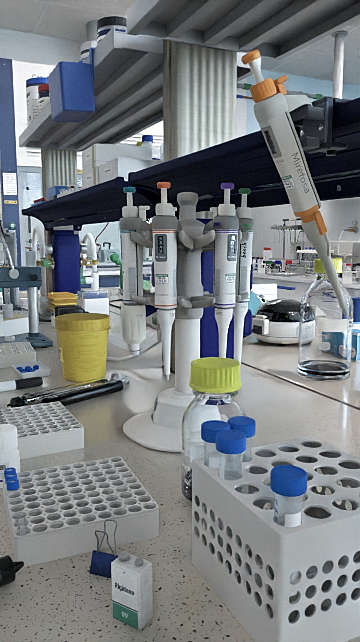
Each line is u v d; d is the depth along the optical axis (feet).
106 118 5.200
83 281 7.785
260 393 3.044
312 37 3.157
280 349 4.267
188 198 2.266
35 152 12.698
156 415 2.368
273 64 17.366
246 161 2.184
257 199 2.445
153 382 3.282
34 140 6.710
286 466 1.112
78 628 1.201
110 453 2.190
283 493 1.059
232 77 3.344
